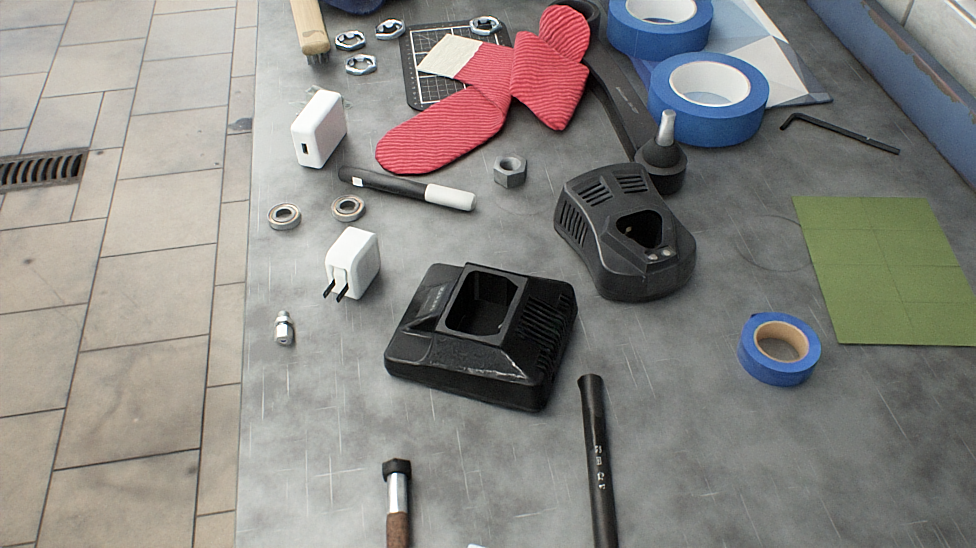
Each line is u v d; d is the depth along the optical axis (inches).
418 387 25.04
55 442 64.30
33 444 64.22
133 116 94.05
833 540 21.43
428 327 25.06
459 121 33.92
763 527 21.72
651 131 31.79
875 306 26.80
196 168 87.33
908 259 28.22
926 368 25.15
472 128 33.57
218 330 71.84
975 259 28.27
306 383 25.23
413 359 24.61
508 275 25.59
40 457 63.40
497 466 23.12
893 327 26.18
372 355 25.92
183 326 72.23
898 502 22.13
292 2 38.62
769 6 40.30
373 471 23.09
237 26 107.38
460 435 23.84
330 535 21.80
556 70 34.89
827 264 28.14
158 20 108.88
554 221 29.26
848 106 34.50
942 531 21.54
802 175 31.50
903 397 24.44
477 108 34.44
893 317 26.46
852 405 24.28
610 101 34.69
